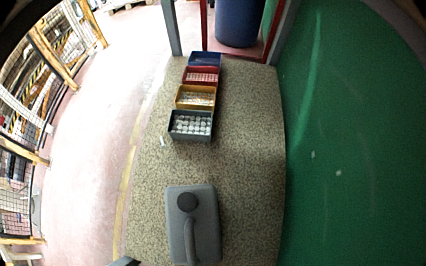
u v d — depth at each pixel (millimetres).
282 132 624
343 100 299
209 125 590
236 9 664
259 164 574
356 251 159
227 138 609
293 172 569
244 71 744
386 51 118
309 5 370
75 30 775
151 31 1284
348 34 225
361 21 157
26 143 796
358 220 193
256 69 753
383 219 125
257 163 575
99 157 795
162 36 1229
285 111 718
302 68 530
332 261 216
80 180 733
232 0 611
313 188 409
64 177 727
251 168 568
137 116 897
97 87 1003
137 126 872
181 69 743
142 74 1032
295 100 607
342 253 198
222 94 685
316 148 427
